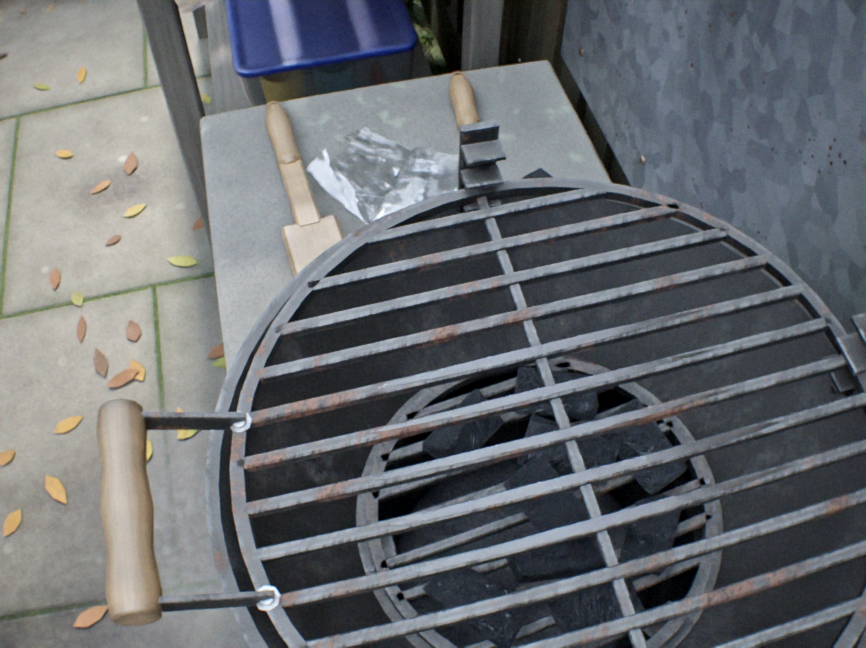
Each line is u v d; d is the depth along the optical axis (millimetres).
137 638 1157
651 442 489
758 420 486
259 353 441
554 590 365
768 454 476
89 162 1684
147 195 1628
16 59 1889
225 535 400
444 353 543
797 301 471
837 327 428
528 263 534
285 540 435
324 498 397
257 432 449
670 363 423
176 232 1574
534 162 973
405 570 374
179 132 1166
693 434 519
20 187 1651
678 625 448
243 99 1425
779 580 359
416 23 1918
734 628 429
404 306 453
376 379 520
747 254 464
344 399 424
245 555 382
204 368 1408
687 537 562
